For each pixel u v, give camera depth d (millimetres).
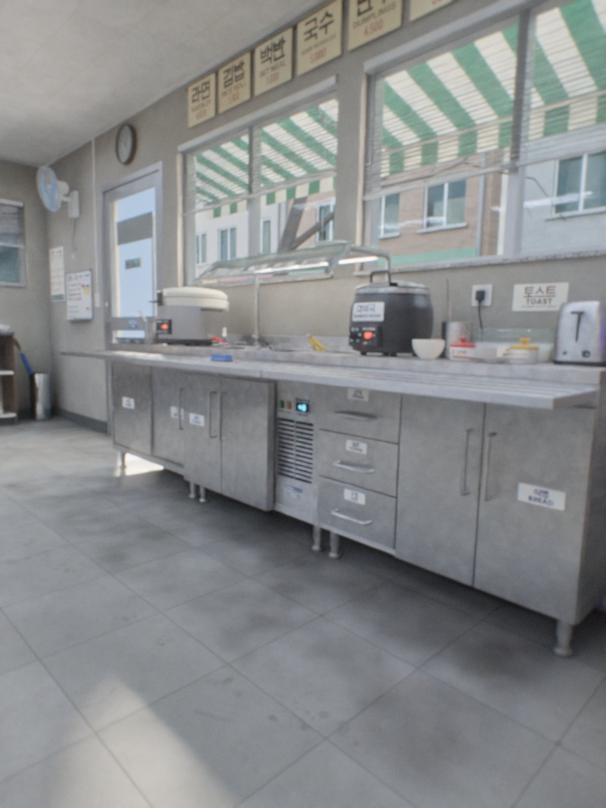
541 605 1619
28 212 5661
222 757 1219
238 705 1391
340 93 2720
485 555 1740
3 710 1355
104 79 3724
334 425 2181
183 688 1453
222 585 2052
